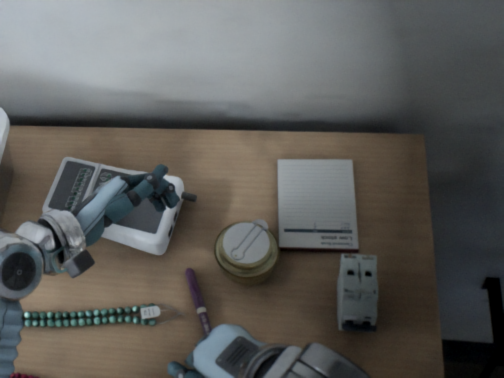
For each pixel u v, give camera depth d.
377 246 1.007
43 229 0.909
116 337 1.014
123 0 1.010
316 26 0.991
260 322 0.987
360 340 0.951
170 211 1.056
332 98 1.097
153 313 1.008
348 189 1.048
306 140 1.107
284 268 1.017
